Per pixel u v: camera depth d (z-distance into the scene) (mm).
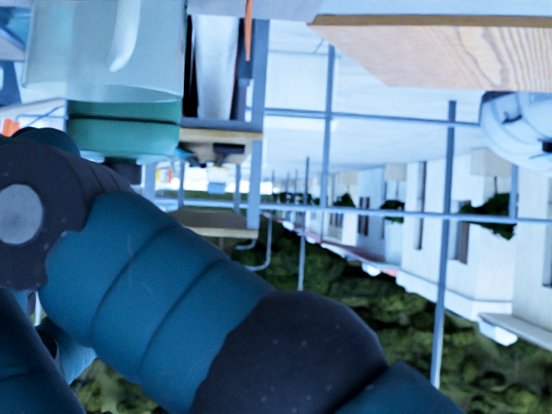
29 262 89
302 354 80
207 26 2017
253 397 80
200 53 2214
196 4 1010
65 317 89
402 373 83
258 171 2147
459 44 1533
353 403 78
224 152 2348
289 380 79
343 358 81
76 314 88
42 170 90
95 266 87
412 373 84
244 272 90
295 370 79
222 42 2105
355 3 1434
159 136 805
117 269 87
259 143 2145
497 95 3436
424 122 4895
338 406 80
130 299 85
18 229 89
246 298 86
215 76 2334
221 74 2331
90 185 91
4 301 104
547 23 1331
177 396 85
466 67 1784
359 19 1432
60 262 88
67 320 89
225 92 2526
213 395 81
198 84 2569
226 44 2124
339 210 4868
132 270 86
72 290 87
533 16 1343
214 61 2218
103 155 812
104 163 816
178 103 821
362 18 1430
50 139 144
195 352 83
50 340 159
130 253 87
